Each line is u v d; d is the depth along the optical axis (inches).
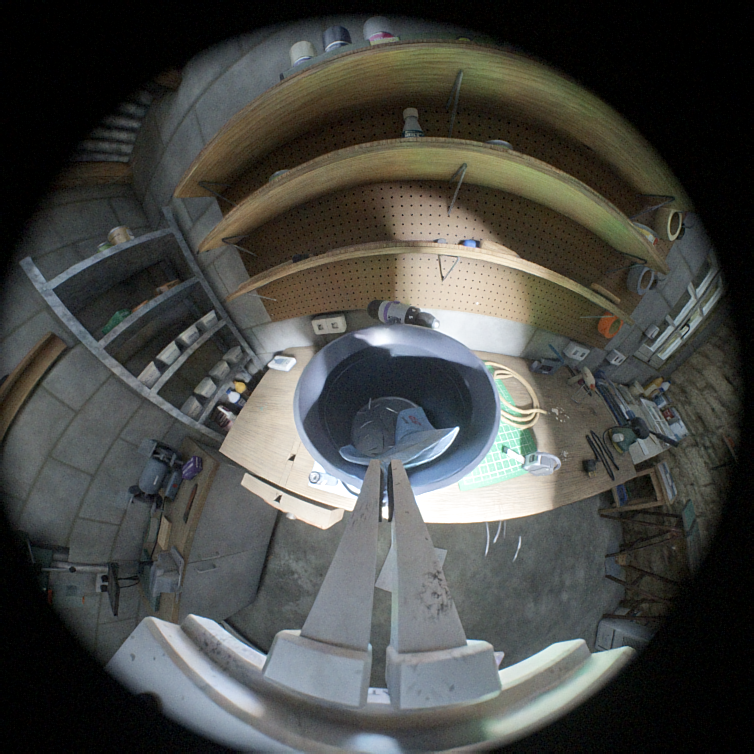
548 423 11.24
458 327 19.60
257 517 25.45
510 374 16.60
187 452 19.07
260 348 32.27
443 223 8.61
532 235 5.50
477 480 10.27
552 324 11.46
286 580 21.69
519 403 14.02
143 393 9.19
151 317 10.66
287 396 20.44
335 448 7.22
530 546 16.41
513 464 10.05
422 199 7.16
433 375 12.15
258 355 34.81
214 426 31.00
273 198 5.62
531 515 22.05
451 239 9.70
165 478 12.08
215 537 13.79
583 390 11.69
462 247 6.95
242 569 15.86
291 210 8.92
